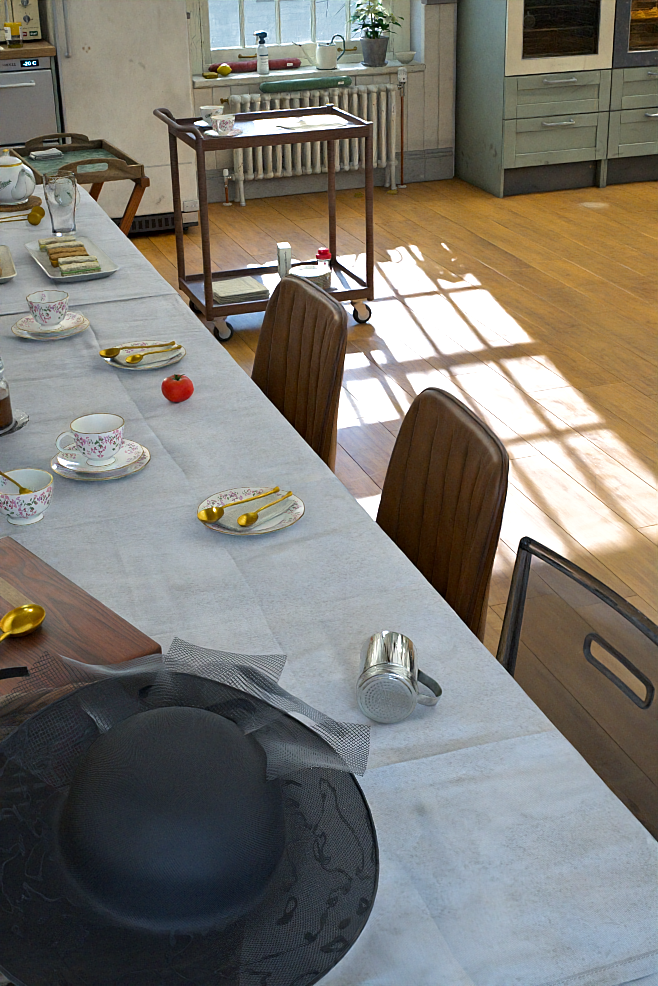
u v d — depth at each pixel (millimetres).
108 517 2107
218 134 4911
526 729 1582
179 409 2503
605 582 3429
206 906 1067
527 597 3369
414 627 1792
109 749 1112
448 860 1384
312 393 2906
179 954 1047
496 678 1679
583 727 2873
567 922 1299
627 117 7142
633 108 7133
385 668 1576
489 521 2097
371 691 1577
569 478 3988
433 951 1269
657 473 4007
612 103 7081
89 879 1075
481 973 1241
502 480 2089
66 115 6153
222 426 2425
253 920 1085
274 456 2300
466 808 1458
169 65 6217
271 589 1894
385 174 7357
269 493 2118
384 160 7231
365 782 1502
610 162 7287
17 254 3484
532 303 5490
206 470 2258
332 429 2799
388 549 1991
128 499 2164
